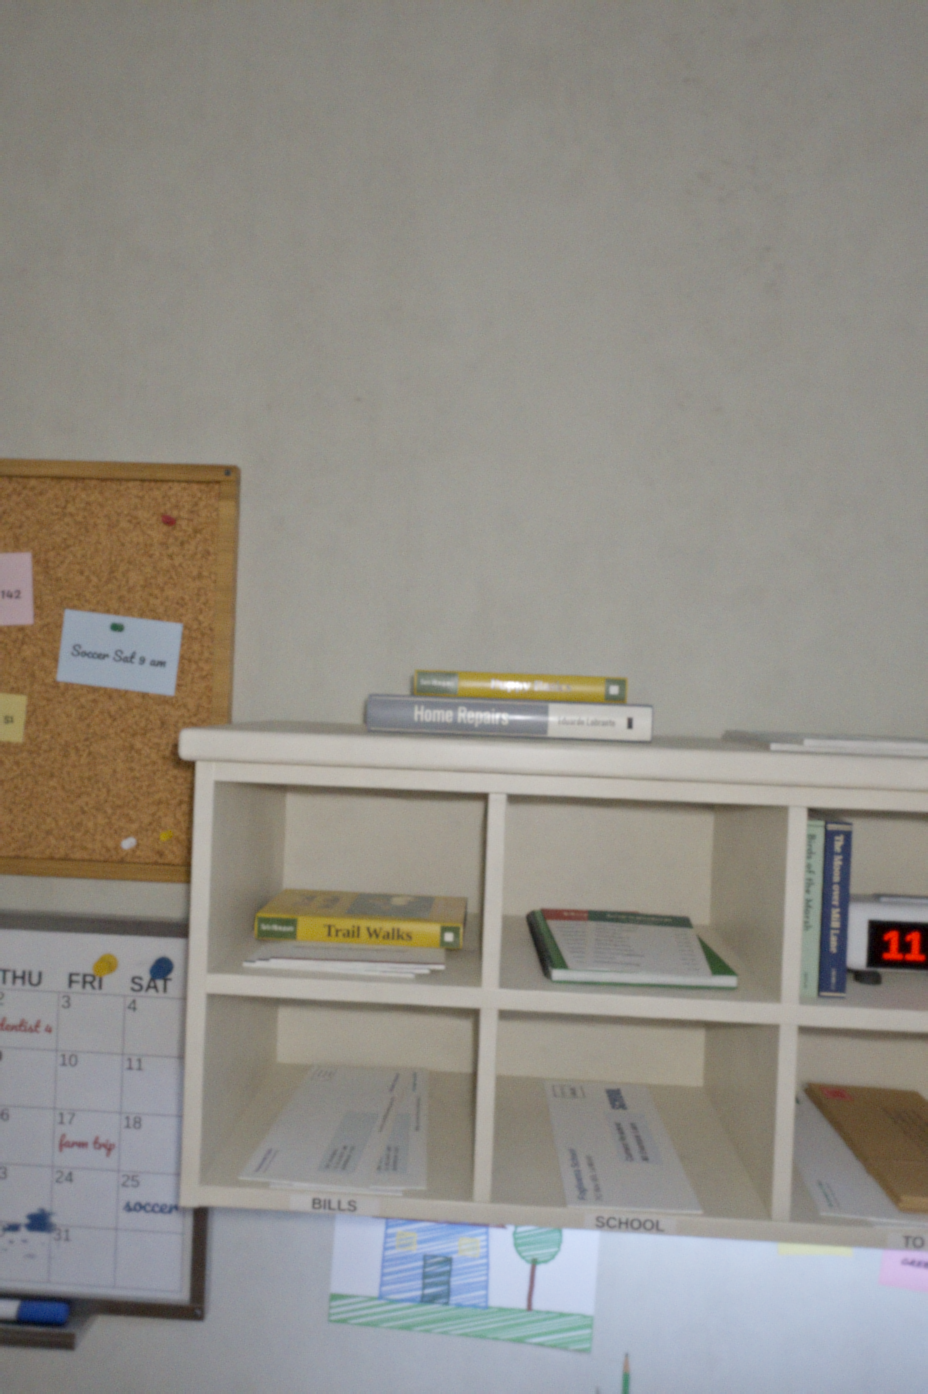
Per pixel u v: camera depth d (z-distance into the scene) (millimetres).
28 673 1020
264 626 1020
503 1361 1014
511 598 1008
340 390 1015
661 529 1000
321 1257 1022
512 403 1006
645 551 1001
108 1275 1020
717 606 998
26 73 1028
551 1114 904
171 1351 1030
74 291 1027
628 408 1001
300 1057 1009
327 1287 1022
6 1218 1025
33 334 1030
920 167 985
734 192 994
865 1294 996
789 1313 999
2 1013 1024
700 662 999
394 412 1012
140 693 1015
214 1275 1027
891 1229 729
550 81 1002
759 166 993
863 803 727
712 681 999
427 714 792
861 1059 982
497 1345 1014
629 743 774
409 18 1009
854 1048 983
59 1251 1022
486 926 742
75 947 1019
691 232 996
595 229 1001
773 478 994
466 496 1009
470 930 923
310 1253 1022
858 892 981
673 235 997
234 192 1018
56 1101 1021
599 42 999
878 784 712
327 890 934
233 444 1020
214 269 1020
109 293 1025
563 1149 834
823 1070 984
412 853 1002
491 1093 743
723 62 994
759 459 995
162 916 1027
